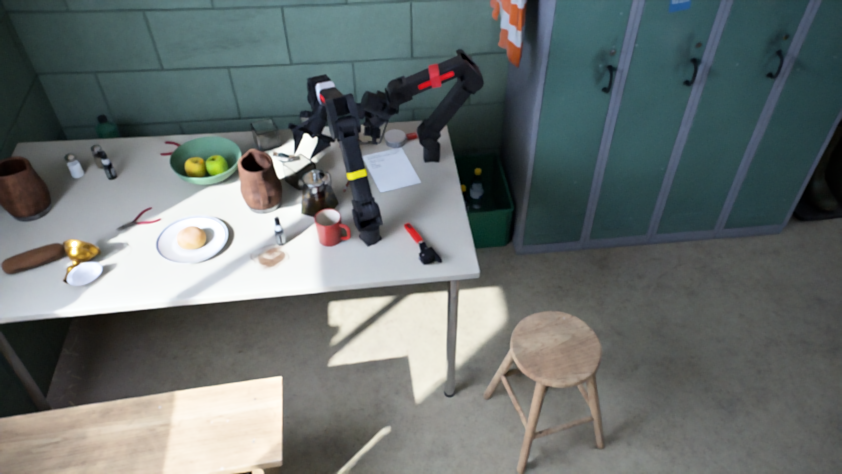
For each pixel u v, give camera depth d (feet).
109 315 9.983
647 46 8.491
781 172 10.158
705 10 8.270
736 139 9.644
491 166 11.364
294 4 9.303
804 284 10.385
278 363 9.401
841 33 8.722
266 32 9.522
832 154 11.707
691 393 9.108
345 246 7.494
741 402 9.033
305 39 9.646
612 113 9.112
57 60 9.519
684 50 8.594
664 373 9.308
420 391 9.094
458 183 8.207
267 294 7.086
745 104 9.260
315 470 8.371
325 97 7.216
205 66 9.766
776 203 10.575
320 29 9.572
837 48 8.859
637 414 8.890
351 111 7.095
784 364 9.434
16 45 9.173
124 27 9.297
